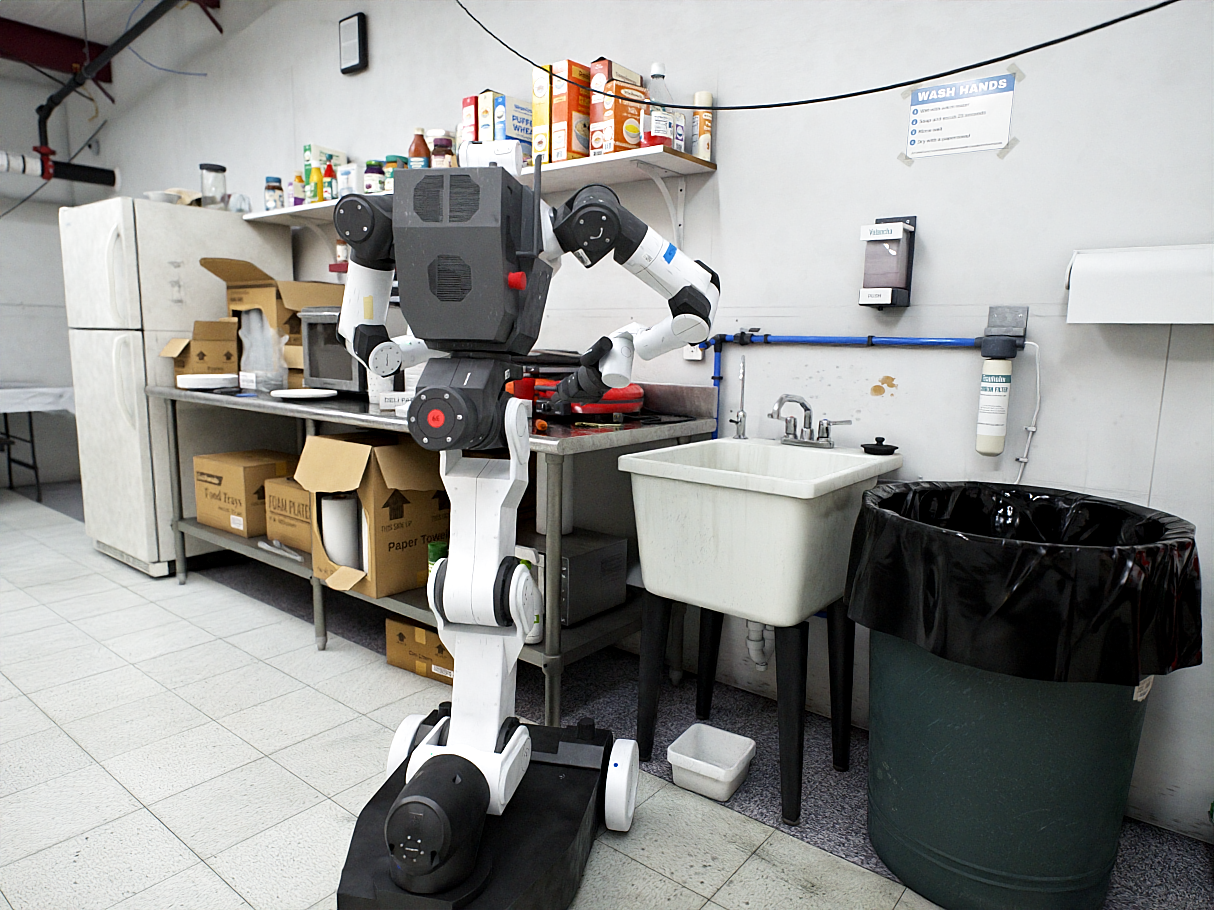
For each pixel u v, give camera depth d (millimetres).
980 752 1485
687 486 1848
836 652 2049
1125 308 1688
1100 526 1755
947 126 1999
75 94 5524
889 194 2108
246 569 3763
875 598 1561
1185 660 1412
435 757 1463
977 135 1958
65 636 2904
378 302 1582
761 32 2285
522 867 1433
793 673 1795
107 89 5178
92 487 3852
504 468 1565
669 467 1857
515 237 1384
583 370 1818
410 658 2643
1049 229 1883
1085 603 1328
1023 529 1870
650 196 2589
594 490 2883
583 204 1369
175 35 4512
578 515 2946
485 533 1522
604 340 1719
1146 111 1741
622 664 2749
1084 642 1337
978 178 1968
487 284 1338
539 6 2797
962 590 1406
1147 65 1731
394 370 1660
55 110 5627
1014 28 1883
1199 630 1417
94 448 3777
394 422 2288
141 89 4862
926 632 1480
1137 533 1640
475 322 1364
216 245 3604
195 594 3393
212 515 3350
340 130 3619
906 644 1572
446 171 1316
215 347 3411
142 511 3489
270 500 3135
